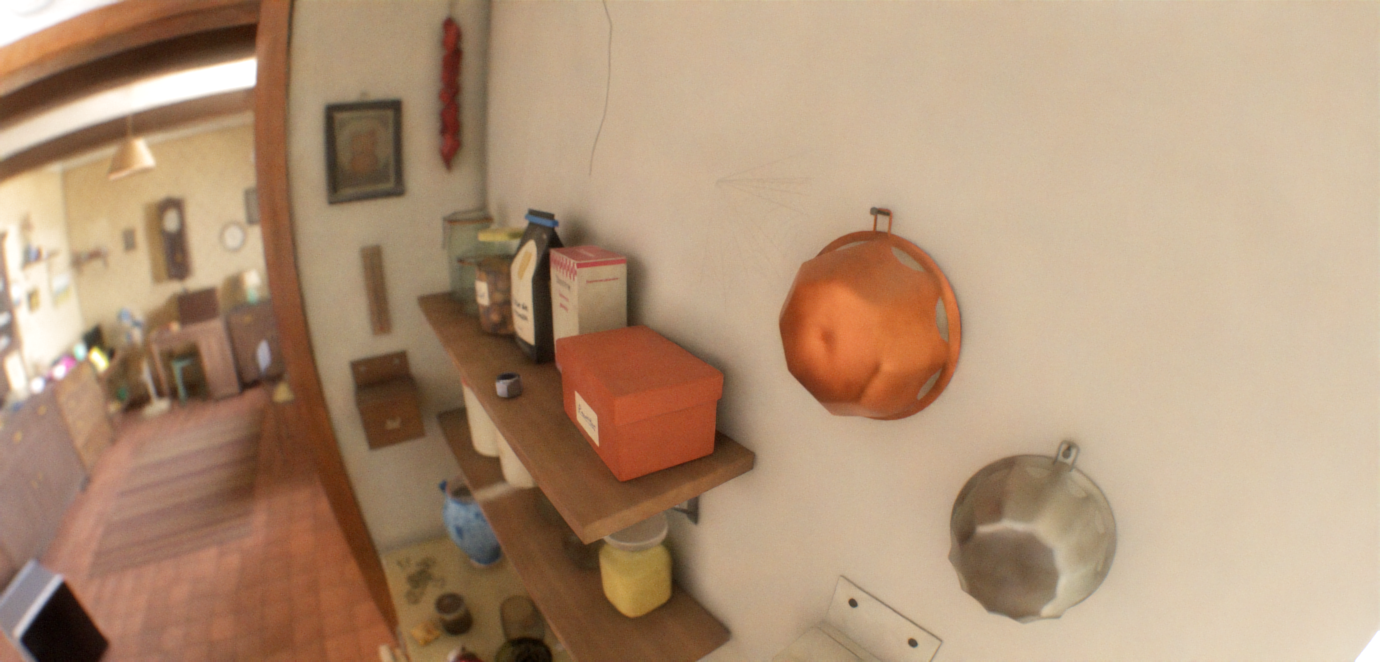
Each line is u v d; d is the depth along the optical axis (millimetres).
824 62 318
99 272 2270
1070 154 205
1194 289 163
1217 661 141
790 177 371
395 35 772
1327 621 78
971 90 241
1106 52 169
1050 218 225
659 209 517
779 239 395
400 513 1101
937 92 259
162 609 1224
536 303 618
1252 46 98
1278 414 126
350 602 1721
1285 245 114
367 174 839
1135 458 201
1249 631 126
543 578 640
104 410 2125
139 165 1392
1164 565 184
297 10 613
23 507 831
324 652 1426
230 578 1593
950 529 308
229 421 2922
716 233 454
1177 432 179
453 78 859
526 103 765
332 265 852
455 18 837
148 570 1377
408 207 926
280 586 1670
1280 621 109
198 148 2751
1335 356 94
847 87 310
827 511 409
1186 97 141
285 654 1342
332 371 909
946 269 286
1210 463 162
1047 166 218
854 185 327
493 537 1039
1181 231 164
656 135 495
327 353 892
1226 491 153
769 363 433
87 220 2043
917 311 275
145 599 1213
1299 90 84
